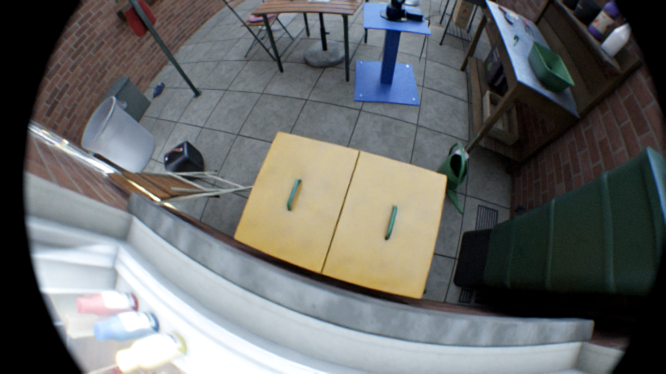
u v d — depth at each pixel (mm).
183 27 2229
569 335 256
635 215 219
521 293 965
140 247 355
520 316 717
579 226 418
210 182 1549
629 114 392
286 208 918
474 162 1553
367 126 1669
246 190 1326
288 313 321
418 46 2041
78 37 826
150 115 1882
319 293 337
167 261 348
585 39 593
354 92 1791
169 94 1972
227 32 2345
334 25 2203
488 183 1493
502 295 1152
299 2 1230
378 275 819
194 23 2391
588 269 334
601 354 171
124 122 1239
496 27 1024
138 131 1441
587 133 675
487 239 1063
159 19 1747
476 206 1437
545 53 767
